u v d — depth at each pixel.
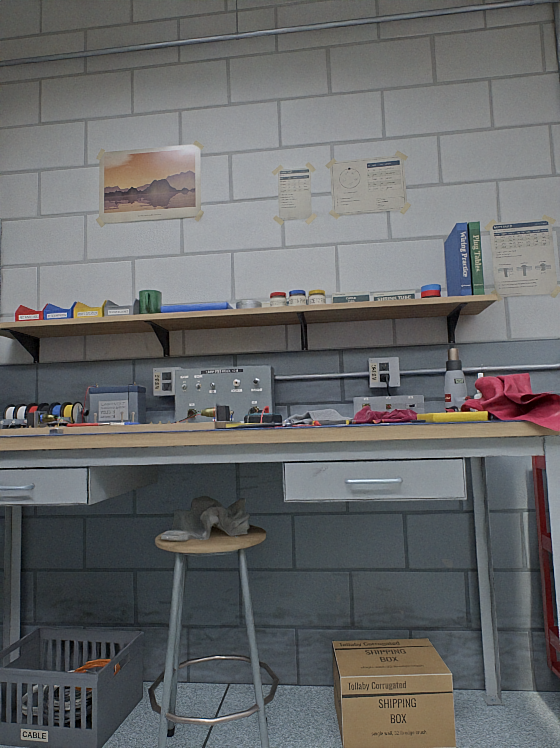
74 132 2.069
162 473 1.906
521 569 1.737
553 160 1.843
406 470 1.159
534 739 1.449
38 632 1.814
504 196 1.850
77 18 2.112
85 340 1.988
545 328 1.794
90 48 2.093
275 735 1.506
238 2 2.036
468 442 1.141
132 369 1.956
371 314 1.762
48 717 1.480
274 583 1.825
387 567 1.786
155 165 2.014
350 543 1.807
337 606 1.794
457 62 1.914
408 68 1.933
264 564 1.835
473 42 1.914
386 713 1.433
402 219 1.885
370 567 1.793
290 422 1.200
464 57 1.913
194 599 1.852
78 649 1.793
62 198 2.050
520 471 1.763
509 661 1.715
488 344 1.813
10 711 1.503
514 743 1.434
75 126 2.071
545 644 1.706
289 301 1.737
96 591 1.896
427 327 1.841
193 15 2.056
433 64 1.925
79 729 1.460
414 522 1.788
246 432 1.169
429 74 1.922
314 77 1.973
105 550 1.906
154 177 2.010
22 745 1.488
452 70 1.913
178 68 2.042
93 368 1.972
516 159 1.857
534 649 1.709
